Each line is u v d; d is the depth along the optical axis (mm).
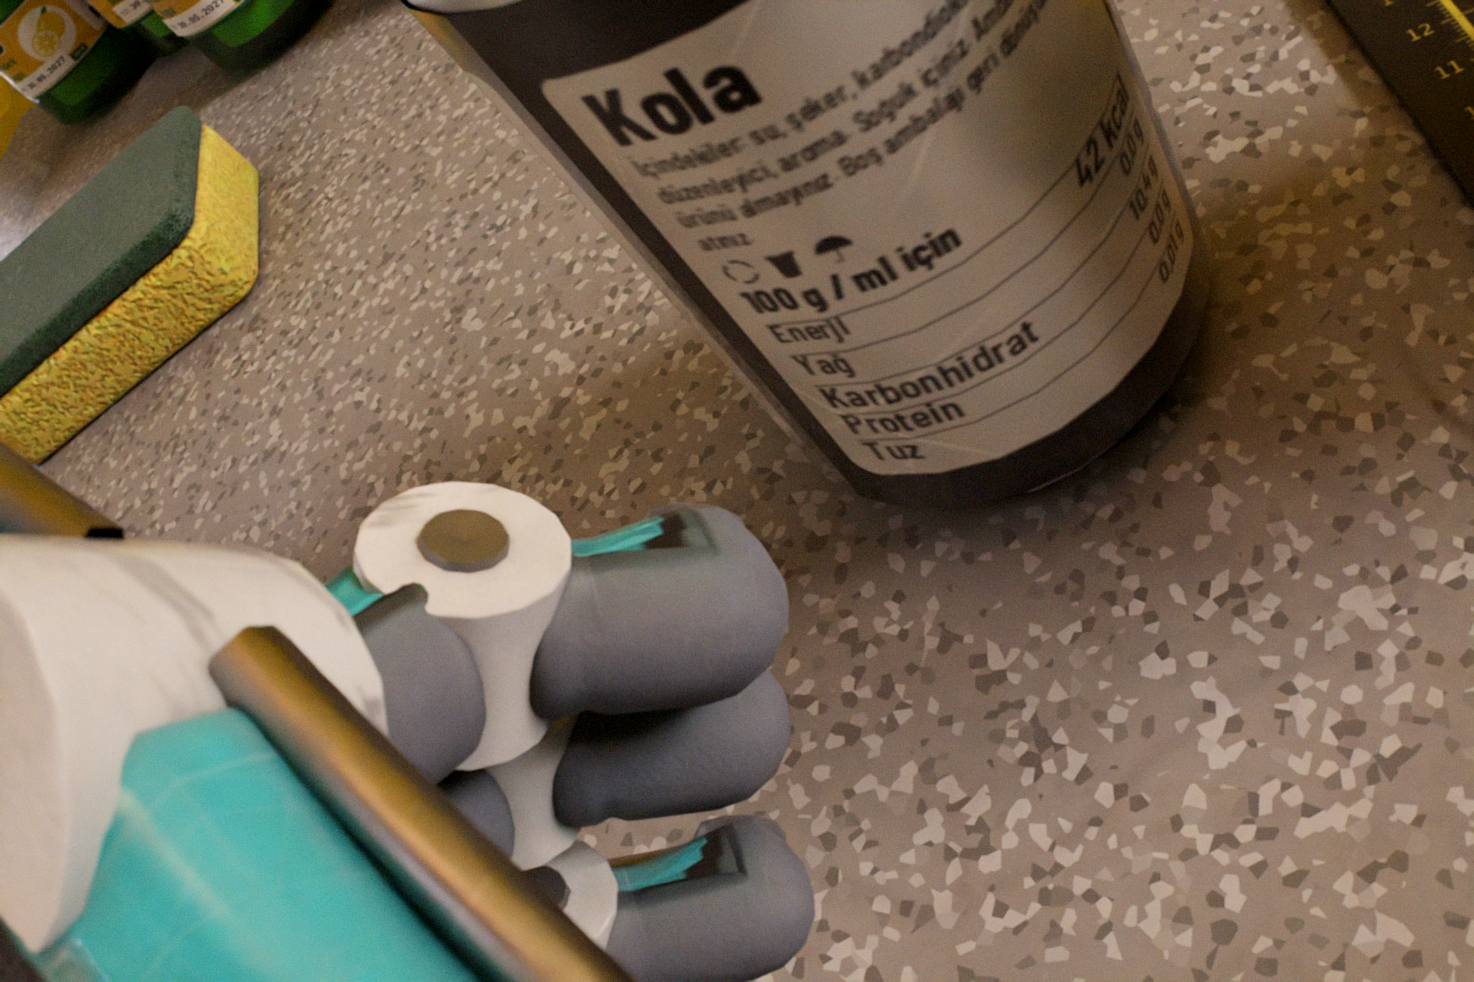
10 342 329
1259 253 179
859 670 180
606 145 125
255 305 330
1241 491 163
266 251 343
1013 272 138
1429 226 166
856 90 117
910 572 183
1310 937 131
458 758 54
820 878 166
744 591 59
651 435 226
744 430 215
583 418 237
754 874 72
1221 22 206
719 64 113
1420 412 154
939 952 153
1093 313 147
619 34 111
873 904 160
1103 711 158
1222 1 208
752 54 112
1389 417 156
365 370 285
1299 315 171
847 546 192
